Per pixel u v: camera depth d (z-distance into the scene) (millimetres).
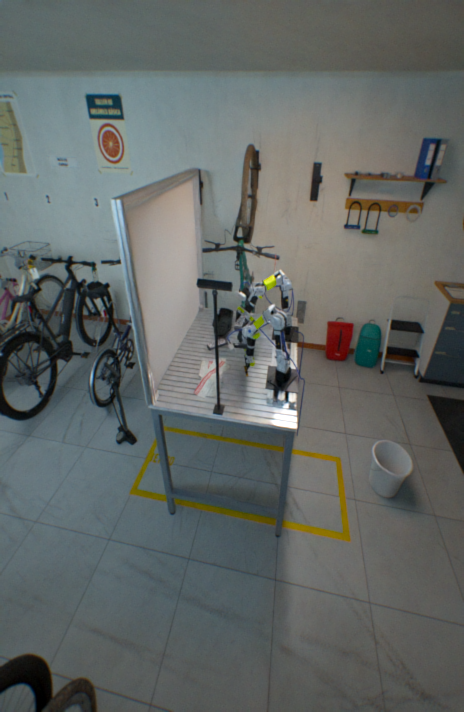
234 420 1651
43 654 1620
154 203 1584
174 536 2096
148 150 3182
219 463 2556
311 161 2955
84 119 3159
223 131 2976
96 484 2386
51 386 3078
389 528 2166
